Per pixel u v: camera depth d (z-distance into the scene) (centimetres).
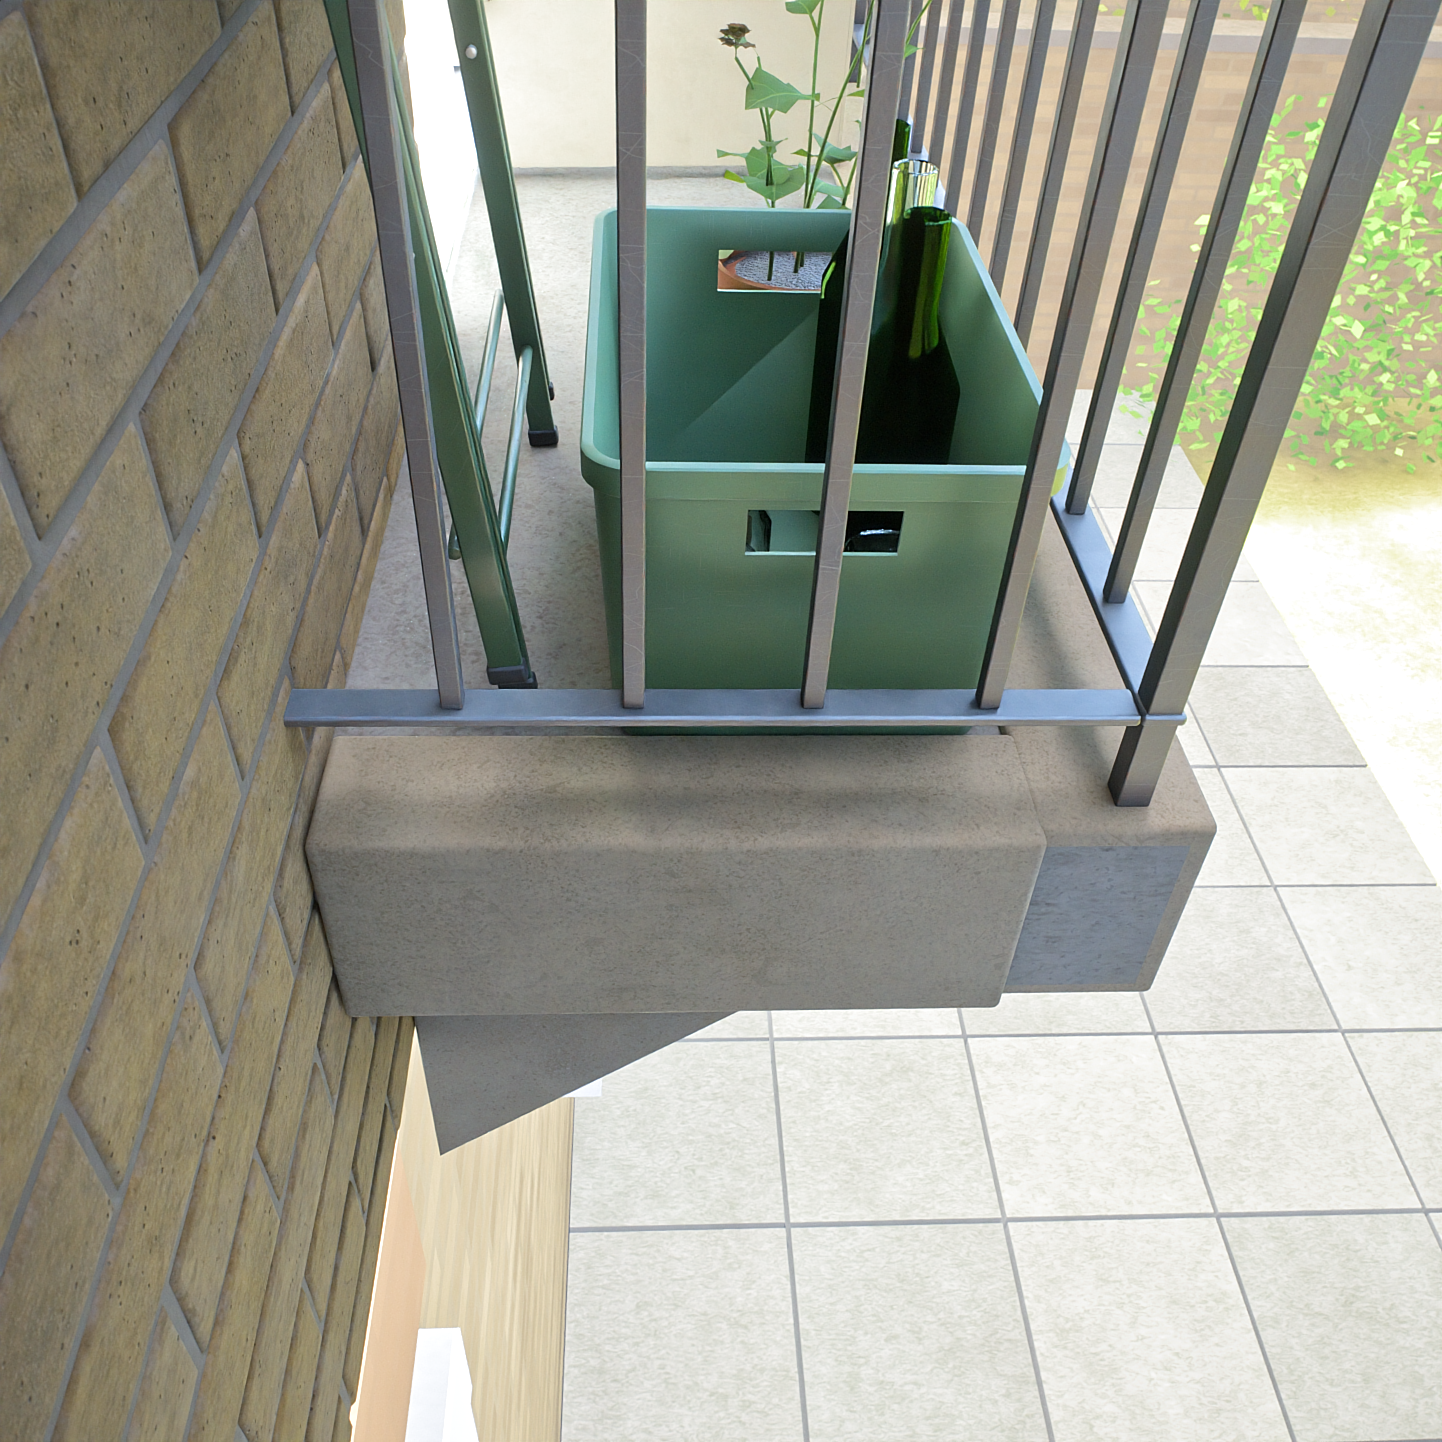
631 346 62.2
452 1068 122.8
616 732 89.2
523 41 152.1
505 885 81.8
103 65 50.4
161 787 56.4
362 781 83.2
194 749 61.3
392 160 56.1
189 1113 59.7
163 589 57.4
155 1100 56.3
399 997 88.9
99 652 49.9
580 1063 123.1
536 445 116.0
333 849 79.2
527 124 158.2
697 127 161.0
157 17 56.0
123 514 52.2
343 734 88.1
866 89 55.7
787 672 84.5
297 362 78.8
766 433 112.2
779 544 105.8
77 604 47.9
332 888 81.3
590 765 85.0
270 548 73.7
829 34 155.9
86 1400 48.7
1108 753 87.7
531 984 88.6
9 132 42.6
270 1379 72.9
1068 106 96.2
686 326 106.0
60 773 46.5
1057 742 88.4
